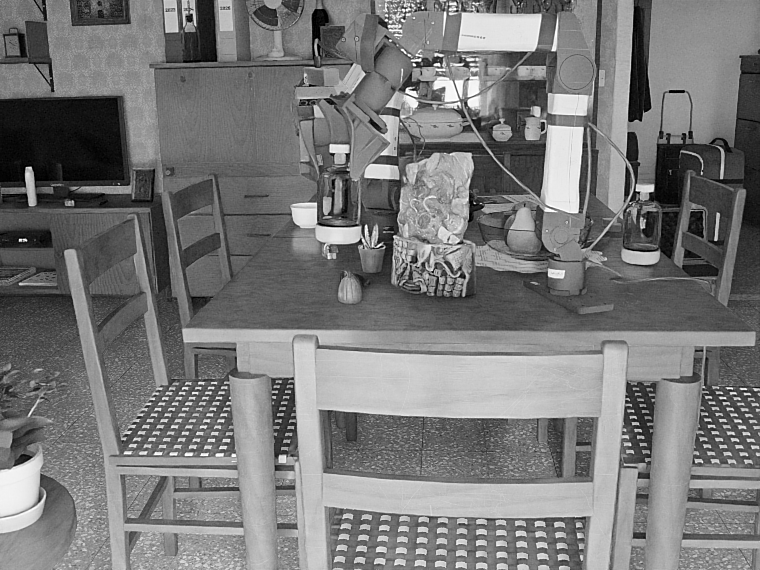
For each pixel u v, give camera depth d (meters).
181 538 2.060
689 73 6.204
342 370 0.926
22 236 3.924
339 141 1.333
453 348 1.253
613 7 3.746
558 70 1.255
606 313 1.299
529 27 1.258
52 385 1.127
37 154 3.915
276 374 1.364
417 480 0.960
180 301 2.146
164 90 3.552
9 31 3.846
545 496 0.950
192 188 2.284
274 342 1.256
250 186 3.636
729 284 2.035
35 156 3.918
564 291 1.359
